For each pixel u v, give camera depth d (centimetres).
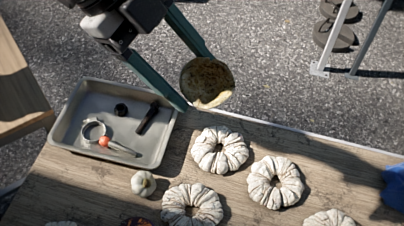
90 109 83.3
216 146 79.8
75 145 77.9
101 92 85.7
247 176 76.1
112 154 77.2
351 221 69.0
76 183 73.4
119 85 83.5
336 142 81.8
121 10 34.1
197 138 78.6
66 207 70.5
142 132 80.6
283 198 71.7
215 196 71.3
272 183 75.5
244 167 77.3
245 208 72.2
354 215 72.3
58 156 76.6
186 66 44.3
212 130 79.2
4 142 80.8
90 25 34.9
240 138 78.7
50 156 76.5
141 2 34.2
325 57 204.7
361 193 75.1
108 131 80.3
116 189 73.2
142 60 39.1
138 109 83.9
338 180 76.5
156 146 78.8
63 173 74.5
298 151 80.1
